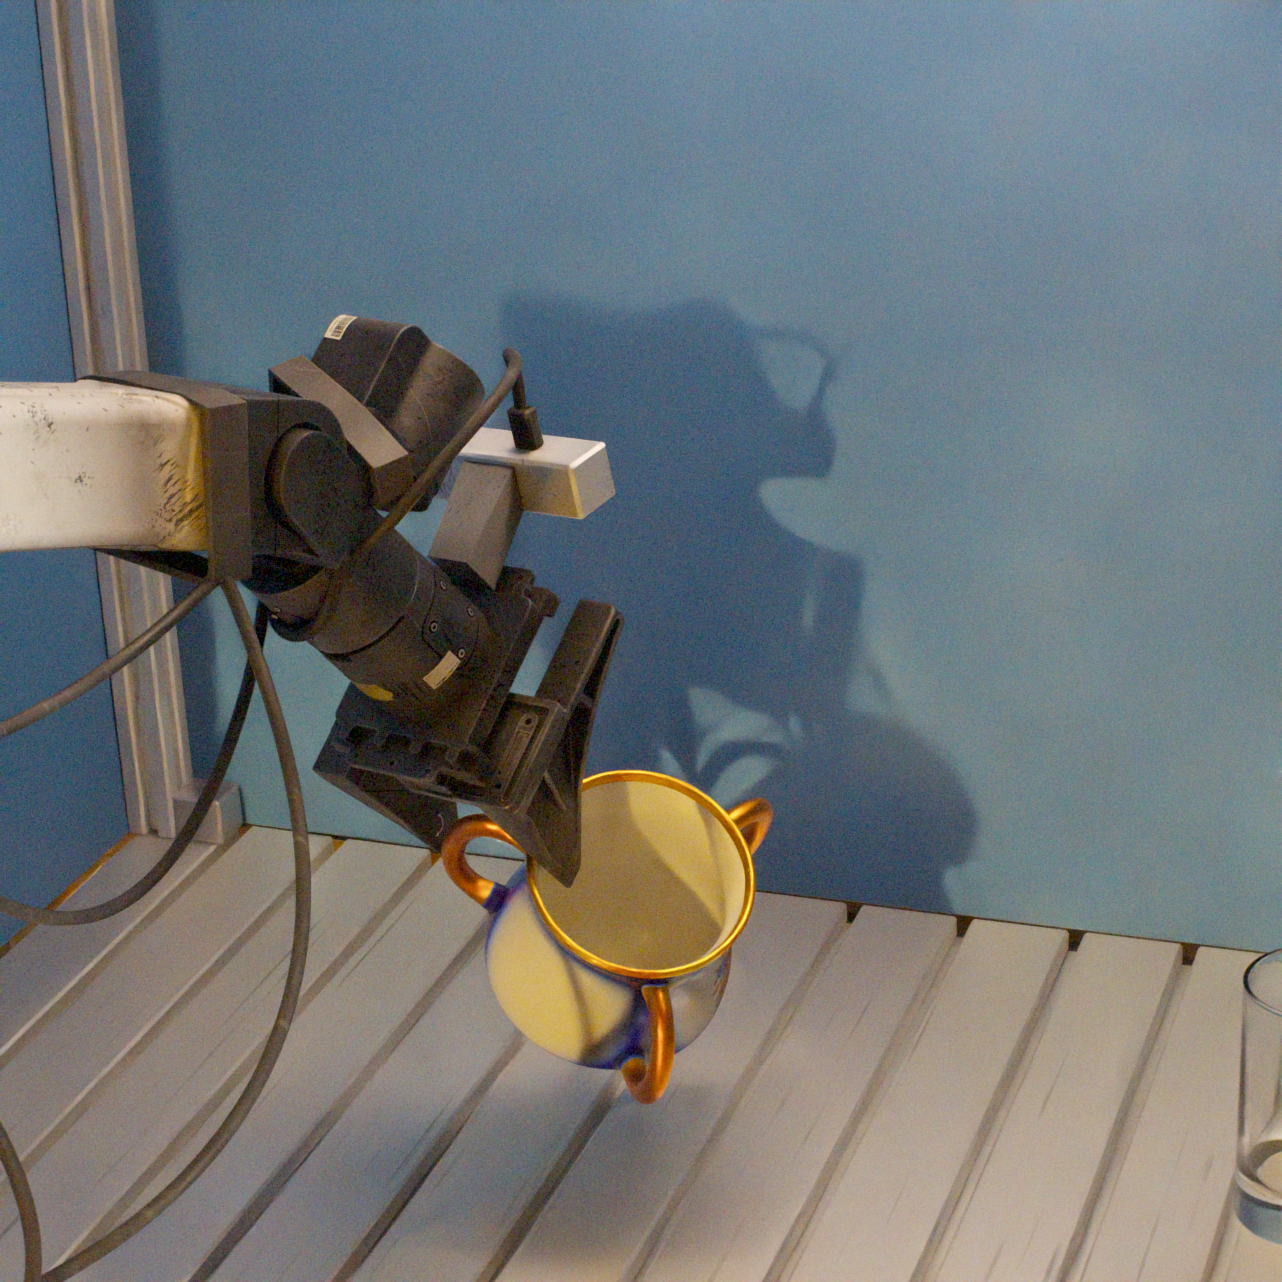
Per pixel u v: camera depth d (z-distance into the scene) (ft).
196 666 5.223
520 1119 4.349
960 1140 4.248
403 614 3.699
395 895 5.068
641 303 4.655
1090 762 4.705
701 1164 4.273
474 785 3.825
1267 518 4.443
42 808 4.992
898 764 4.824
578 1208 4.121
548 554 4.891
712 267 4.590
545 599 3.876
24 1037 4.644
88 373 4.940
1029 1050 4.554
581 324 4.705
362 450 3.541
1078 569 4.582
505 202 4.665
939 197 4.420
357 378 3.639
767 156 4.487
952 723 4.762
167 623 3.237
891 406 4.581
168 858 3.482
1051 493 4.548
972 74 4.327
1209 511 4.471
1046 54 4.277
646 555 4.830
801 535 4.721
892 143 4.411
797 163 4.475
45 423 3.105
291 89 4.713
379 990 4.730
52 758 5.010
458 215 4.702
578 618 3.908
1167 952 4.748
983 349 4.492
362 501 3.532
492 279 4.727
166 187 4.861
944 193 4.415
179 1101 4.424
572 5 4.496
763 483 4.707
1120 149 4.296
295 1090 4.446
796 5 4.376
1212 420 4.412
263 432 3.378
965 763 4.782
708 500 4.752
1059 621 4.628
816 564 4.732
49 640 4.963
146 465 3.248
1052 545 4.581
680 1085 4.424
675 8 4.442
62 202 4.826
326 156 4.739
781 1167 4.201
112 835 5.243
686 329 4.647
